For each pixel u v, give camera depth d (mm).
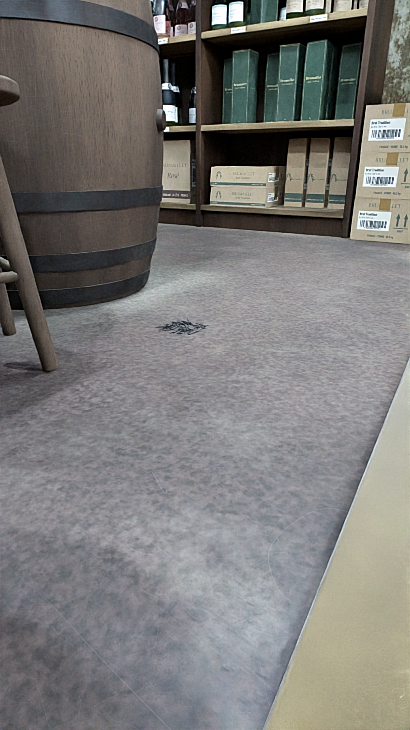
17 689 337
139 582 423
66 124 1005
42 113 980
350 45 2199
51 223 1081
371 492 513
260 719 319
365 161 2142
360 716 306
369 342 985
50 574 431
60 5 934
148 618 390
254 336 1018
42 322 814
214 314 1164
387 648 348
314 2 2072
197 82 2434
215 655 361
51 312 1179
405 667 335
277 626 383
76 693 335
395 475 541
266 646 367
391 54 2249
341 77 2261
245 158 2771
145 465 586
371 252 1963
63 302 1196
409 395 726
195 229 2619
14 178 1020
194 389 782
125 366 869
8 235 751
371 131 2089
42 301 1181
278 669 351
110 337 1011
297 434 653
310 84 2213
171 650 364
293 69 2237
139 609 398
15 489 543
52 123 993
